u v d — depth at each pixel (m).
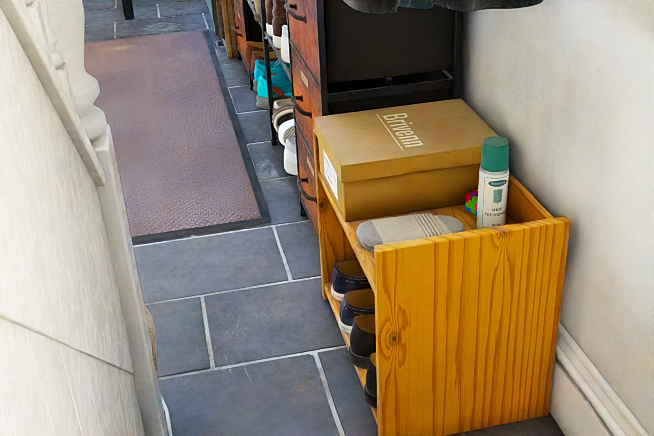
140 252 2.015
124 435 1.044
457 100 1.619
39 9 0.832
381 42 1.594
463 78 1.702
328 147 1.475
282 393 1.545
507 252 1.264
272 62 2.660
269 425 1.473
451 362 1.348
